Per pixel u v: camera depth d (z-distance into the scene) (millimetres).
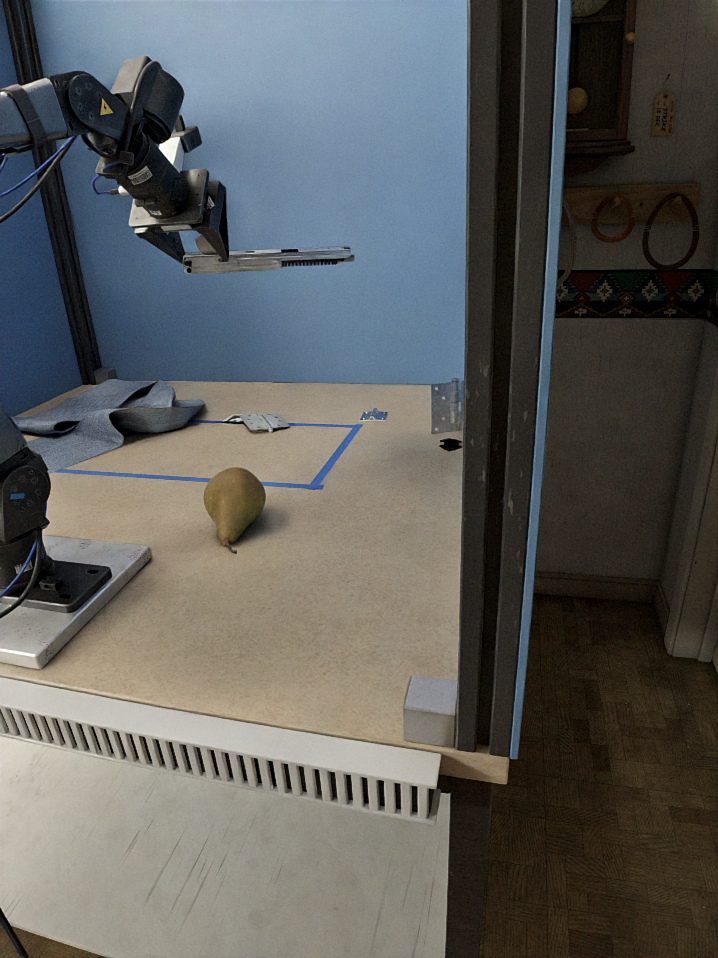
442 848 1006
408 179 1183
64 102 575
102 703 521
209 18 1143
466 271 312
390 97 1130
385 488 878
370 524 783
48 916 923
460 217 1189
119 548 724
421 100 1119
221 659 562
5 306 1269
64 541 747
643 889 1128
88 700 525
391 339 1325
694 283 1544
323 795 466
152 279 1402
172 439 1116
